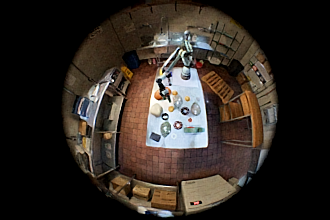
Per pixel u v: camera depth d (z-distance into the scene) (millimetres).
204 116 679
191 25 1041
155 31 1303
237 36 737
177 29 1237
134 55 1869
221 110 1514
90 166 346
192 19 840
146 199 500
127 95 1901
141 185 795
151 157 1267
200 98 759
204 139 592
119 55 1640
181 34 1381
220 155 1151
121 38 1277
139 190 640
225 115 1279
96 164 717
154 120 693
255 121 492
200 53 1985
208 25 887
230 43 1142
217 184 596
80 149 380
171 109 689
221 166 1021
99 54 862
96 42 572
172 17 856
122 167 1120
